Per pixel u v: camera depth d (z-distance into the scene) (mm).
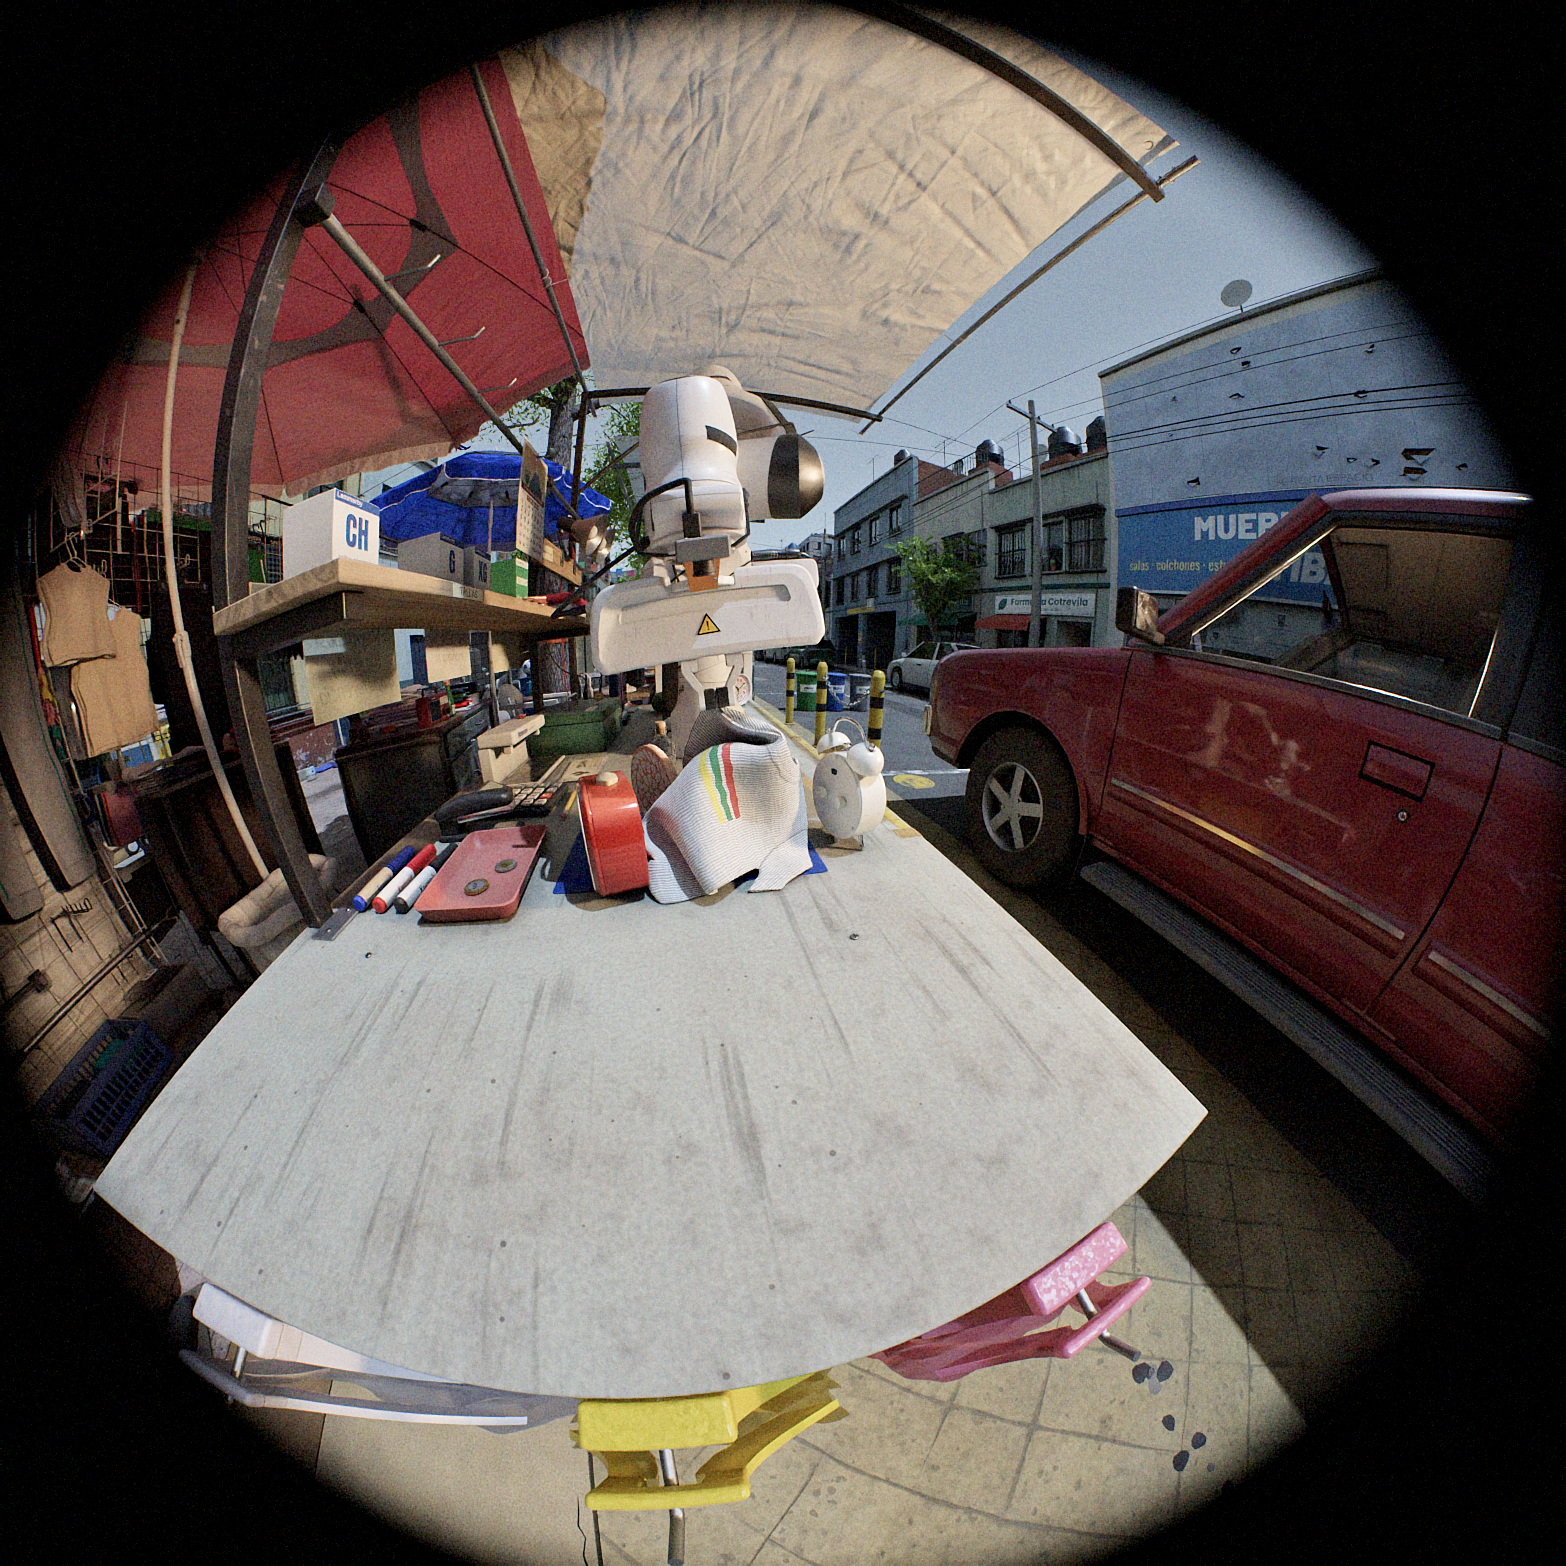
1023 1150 131
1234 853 635
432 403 893
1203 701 707
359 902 250
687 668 325
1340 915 333
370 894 267
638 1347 57
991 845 1795
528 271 431
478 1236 80
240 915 415
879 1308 75
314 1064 114
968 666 1801
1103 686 1063
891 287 462
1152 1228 339
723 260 393
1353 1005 270
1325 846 386
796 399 1044
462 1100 138
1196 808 761
